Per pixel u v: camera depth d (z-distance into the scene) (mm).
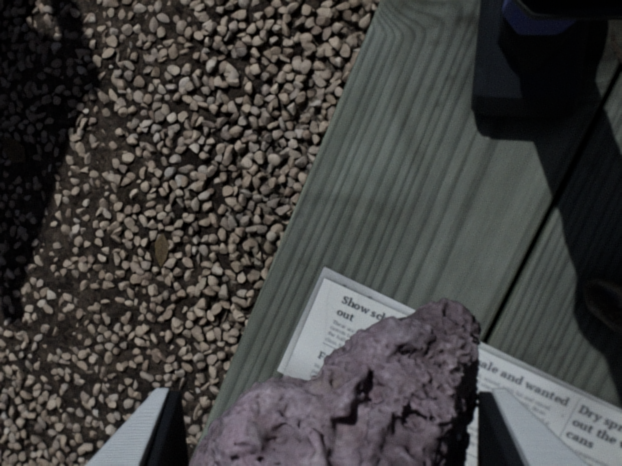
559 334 383
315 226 424
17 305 1413
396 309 411
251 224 1241
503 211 388
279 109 1214
